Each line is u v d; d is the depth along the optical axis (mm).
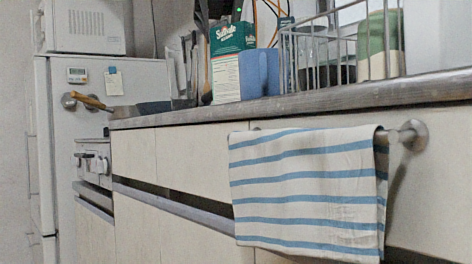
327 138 367
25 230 2284
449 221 323
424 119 338
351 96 398
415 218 349
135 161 993
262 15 1407
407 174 354
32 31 1852
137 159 979
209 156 664
